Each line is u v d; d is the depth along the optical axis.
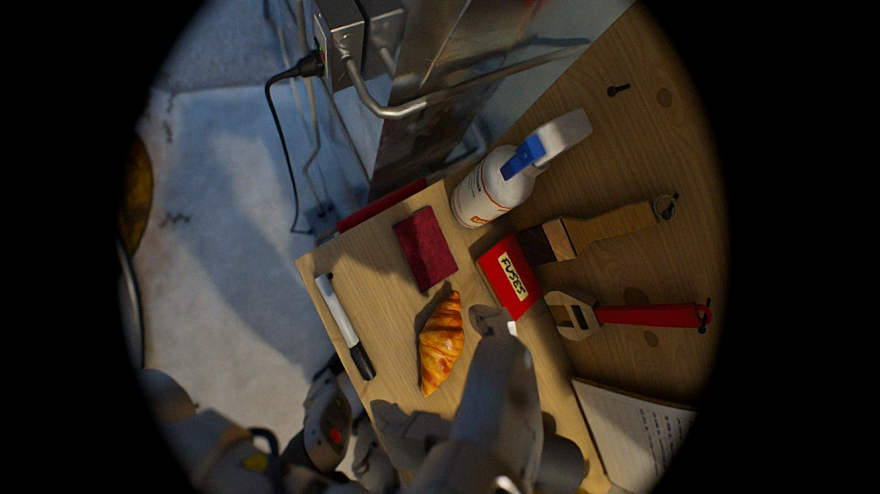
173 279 0.986
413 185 0.521
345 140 0.633
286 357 1.076
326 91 0.587
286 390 1.058
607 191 0.287
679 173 0.213
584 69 0.252
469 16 0.270
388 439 0.174
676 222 0.232
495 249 0.418
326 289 0.355
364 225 0.395
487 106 0.813
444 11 0.246
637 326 0.316
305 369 1.090
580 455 0.370
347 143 0.611
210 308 1.016
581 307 0.349
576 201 0.330
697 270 0.227
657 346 0.298
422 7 0.228
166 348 0.943
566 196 0.340
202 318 1.002
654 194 0.242
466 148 0.831
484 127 0.851
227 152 1.108
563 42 0.529
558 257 0.353
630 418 0.345
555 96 0.294
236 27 1.180
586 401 0.423
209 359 0.990
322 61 0.339
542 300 0.463
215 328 1.012
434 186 0.435
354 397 1.128
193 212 1.040
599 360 0.400
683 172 0.209
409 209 0.418
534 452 0.153
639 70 0.208
